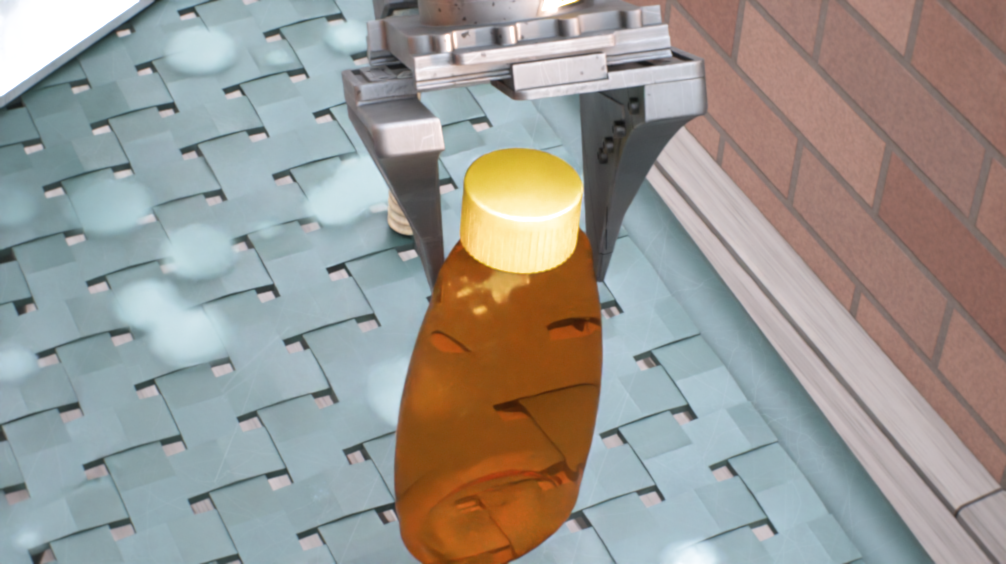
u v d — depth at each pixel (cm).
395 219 98.6
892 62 181.7
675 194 210.9
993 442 185.4
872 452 188.1
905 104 181.9
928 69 177.2
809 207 201.6
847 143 192.1
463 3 68.2
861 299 198.2
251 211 100.1
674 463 90.3
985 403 184.7
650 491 89.7
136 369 92.9
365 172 102.0
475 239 72.0
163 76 106.8
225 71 107.3
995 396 183.0
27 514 86.9
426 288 97.1
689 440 91.2
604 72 66.7
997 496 185.0
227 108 105.3
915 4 176.0
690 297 97.2
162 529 86.6
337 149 103.5
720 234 207.8
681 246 99.5
